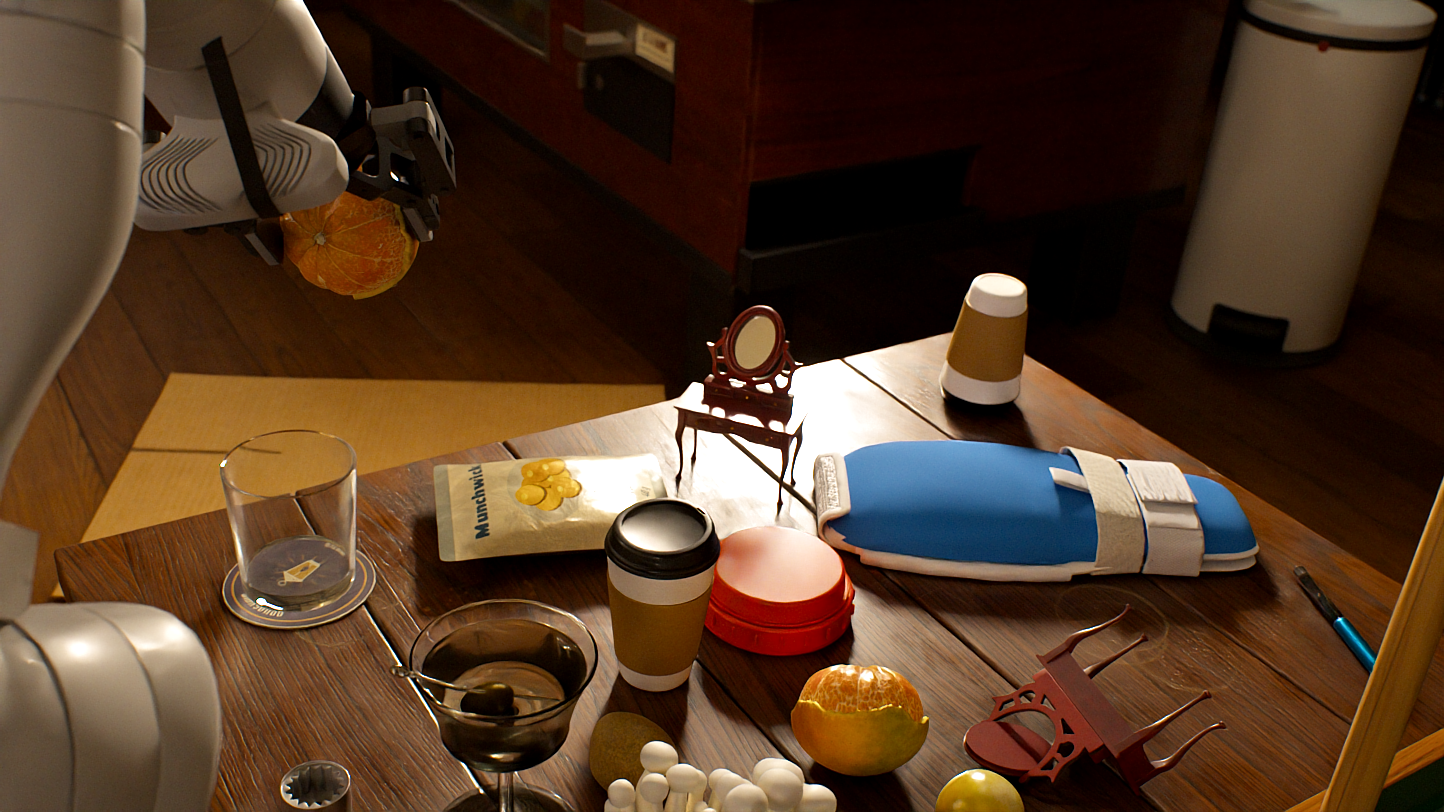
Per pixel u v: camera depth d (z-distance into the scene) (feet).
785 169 7.595
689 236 8.040
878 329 9.693
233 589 3.021
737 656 2.940
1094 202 9.012
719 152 7.584
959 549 3.215
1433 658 3.075
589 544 3.137
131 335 8.974
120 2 1.465
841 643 2.997
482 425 8.240
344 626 2.948
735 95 7.338
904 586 3.187
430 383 8.632
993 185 8.470
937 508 3.248
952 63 7.876
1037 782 2.675
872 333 9.635
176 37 1.774
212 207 1.901
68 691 1.360
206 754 1.479
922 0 7.569
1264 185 9.196
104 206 1.439
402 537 3.230
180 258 10.003
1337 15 8.649
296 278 9.836
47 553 6.975
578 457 3.379
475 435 8.140
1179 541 3.242
